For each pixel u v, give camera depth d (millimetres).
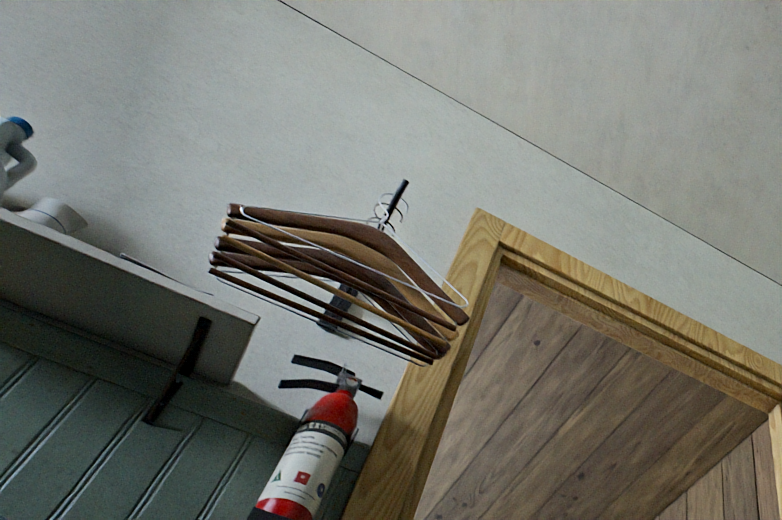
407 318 1340
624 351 2956
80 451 1060
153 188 1437
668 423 3220
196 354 1197
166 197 1440
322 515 1200
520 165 2263
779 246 2633
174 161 1510
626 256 2261
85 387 1122
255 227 1211
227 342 1187
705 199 2516
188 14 1847
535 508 3613
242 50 1873
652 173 2456
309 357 1309
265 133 1718
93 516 1016
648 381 3060
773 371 2263
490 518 3667
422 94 2216
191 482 1117
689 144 2389
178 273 1344
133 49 1657
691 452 3339
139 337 1182
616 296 2053
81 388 1119
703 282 2424
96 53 1587
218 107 1687
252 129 1702
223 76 1767
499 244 1931
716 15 2133
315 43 2078
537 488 3514
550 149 2404
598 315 2031
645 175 2461
